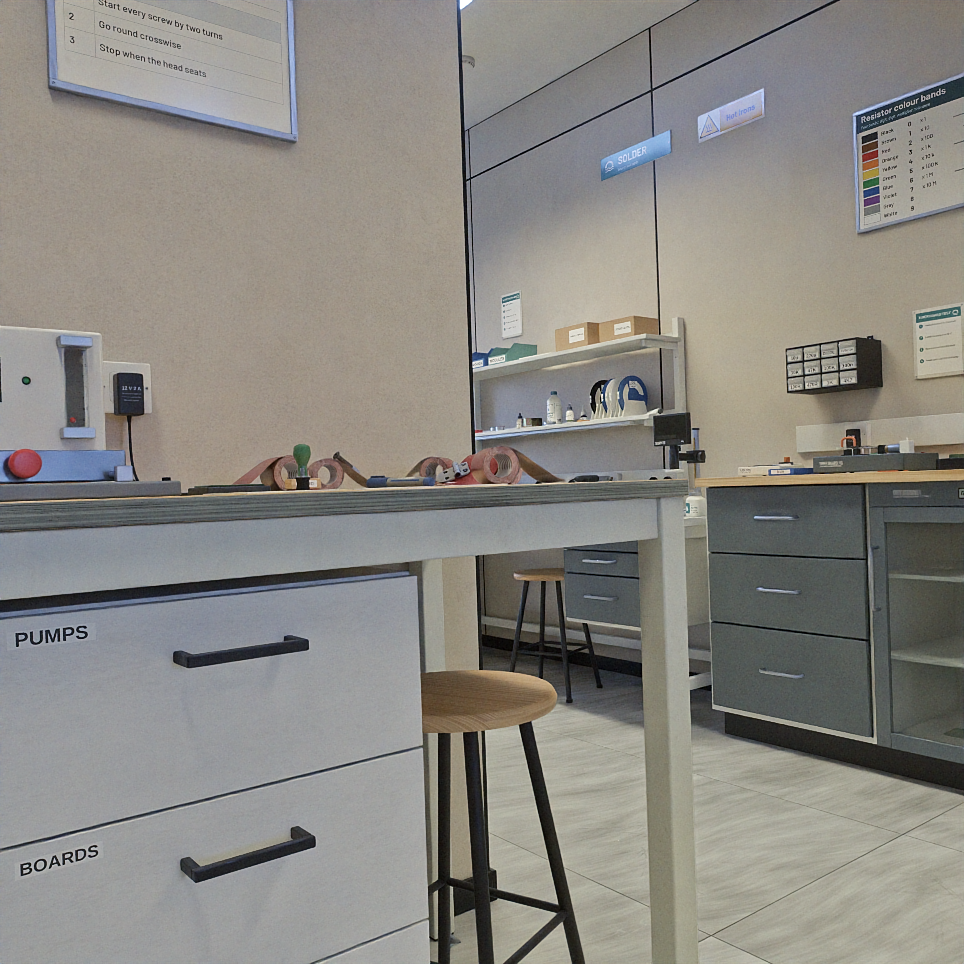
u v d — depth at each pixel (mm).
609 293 4188
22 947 798
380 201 1808
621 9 3798
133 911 856
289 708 959
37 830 807
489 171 4870
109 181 1487
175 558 860
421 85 1875
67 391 1105
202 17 1578
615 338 3842
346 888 996
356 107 1778
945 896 1888
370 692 1020
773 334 3499
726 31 3633
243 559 902
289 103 1677
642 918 1838
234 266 1617
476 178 4962
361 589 1016
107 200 1484
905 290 3083
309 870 969
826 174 3303
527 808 2484
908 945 1698
